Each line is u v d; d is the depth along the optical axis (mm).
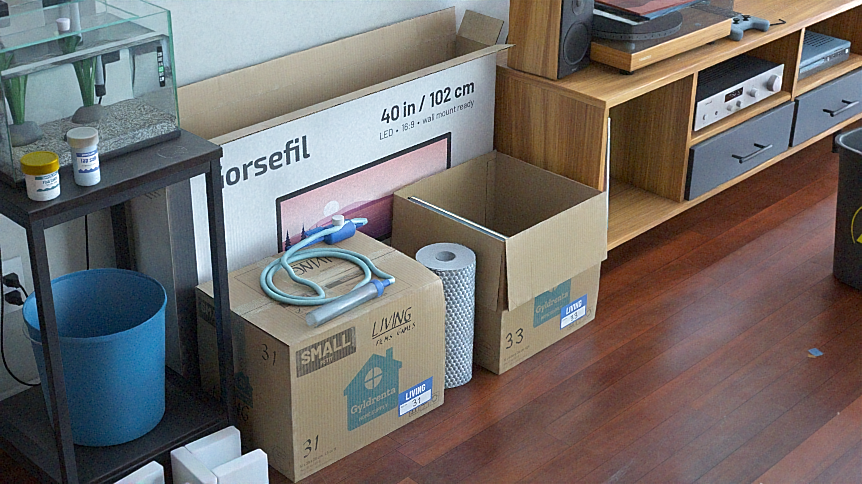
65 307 2554
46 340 2195
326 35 2971
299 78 2897
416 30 3122
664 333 3122
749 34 3444
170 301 2685
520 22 3111
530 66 3137
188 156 2285
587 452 2696
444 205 3154
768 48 3700
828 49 3847
